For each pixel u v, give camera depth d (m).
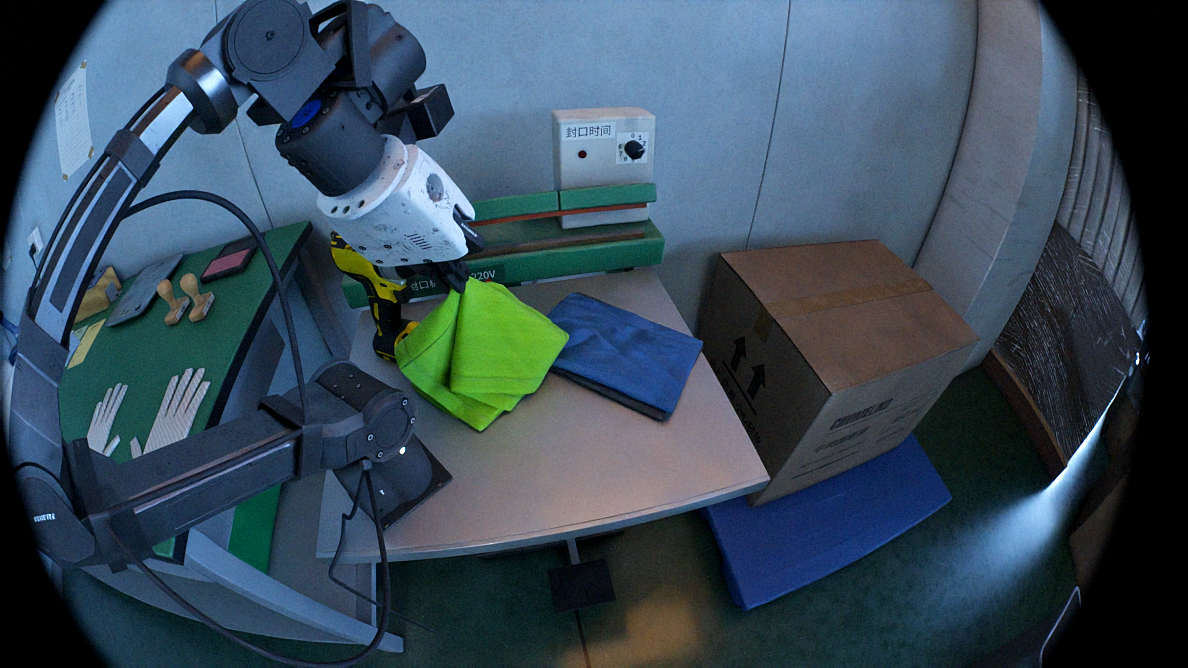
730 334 0.963
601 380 0.481
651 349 0.532
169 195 0.140
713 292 1.015
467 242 0.336
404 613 0.887
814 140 0.866
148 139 0.106
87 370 0.428
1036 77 0.436
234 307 0.539
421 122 0.294
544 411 0.474
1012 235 0.821
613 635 0.861
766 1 0.622
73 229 0.079
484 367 0.448
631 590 0.946
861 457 0.964
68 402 0.363
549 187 0.849
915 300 0.825
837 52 0.706
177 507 0.158
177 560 0.257
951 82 0.750
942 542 0.896
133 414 0.371
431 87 0.305
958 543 0.875
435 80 0.651
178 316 0.516
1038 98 0.473
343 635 0.597
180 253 0.708
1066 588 0.457
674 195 0.917
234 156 0.623
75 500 0.085
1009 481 0.973
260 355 0.610
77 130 0.347
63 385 0.391
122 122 0.438
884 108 0.815
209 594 0.664
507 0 0.577
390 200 0.254
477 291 0.433
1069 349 0.852
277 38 0.141
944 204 1.049
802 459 0.809
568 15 0.615
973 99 0.766
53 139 0.284
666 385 0.487
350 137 0.211
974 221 0.932
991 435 1.145
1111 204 0.423
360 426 0.280
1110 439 0.757
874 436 0.877
